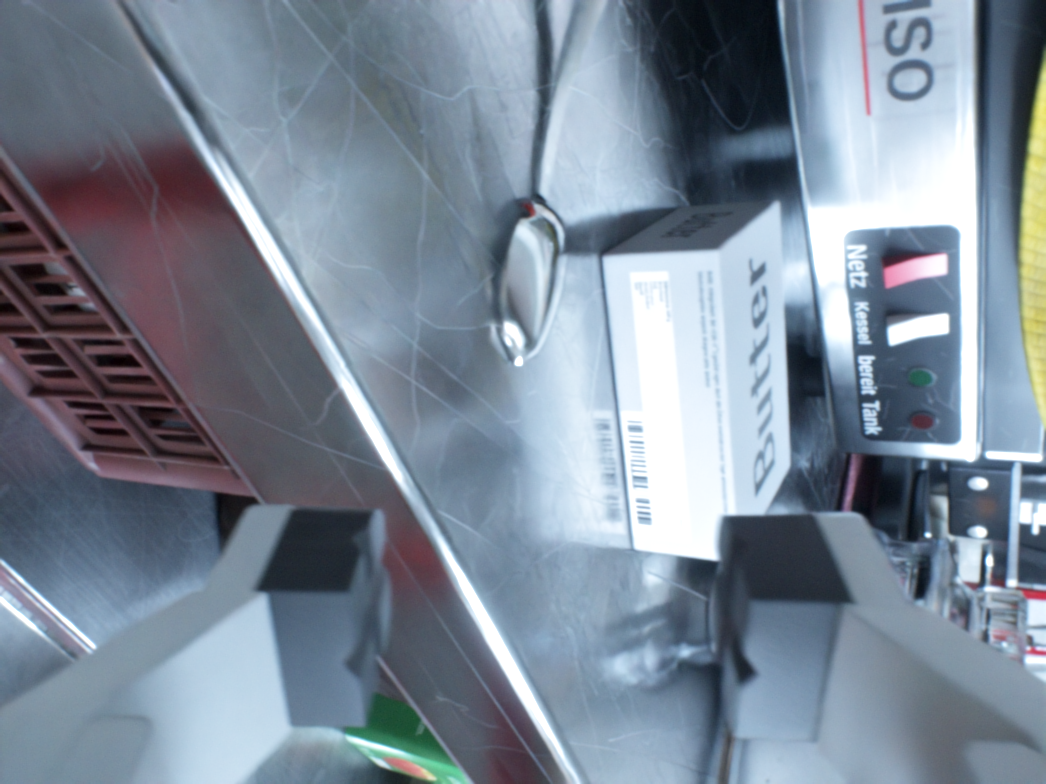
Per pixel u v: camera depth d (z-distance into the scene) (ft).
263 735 0.299
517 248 0.718
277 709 0.302
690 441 0.915
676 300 0.866
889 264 1.154
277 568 0.294
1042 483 2.357
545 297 0.737
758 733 0.301
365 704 0.308
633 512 0.981
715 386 0.879
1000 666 0.245
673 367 0.894
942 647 0.252
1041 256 1.005
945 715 0.245
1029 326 1.050
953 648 0.252
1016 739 0.225
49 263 1.564
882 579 0.282
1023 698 0.233
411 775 2.480
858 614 0.267
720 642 0.329
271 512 0.323
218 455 1.412
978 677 0.241
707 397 0.888
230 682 0.279
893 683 0.259
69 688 0.243
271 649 0.292
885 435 1.387
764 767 1.308
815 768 1.274
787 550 0.297
